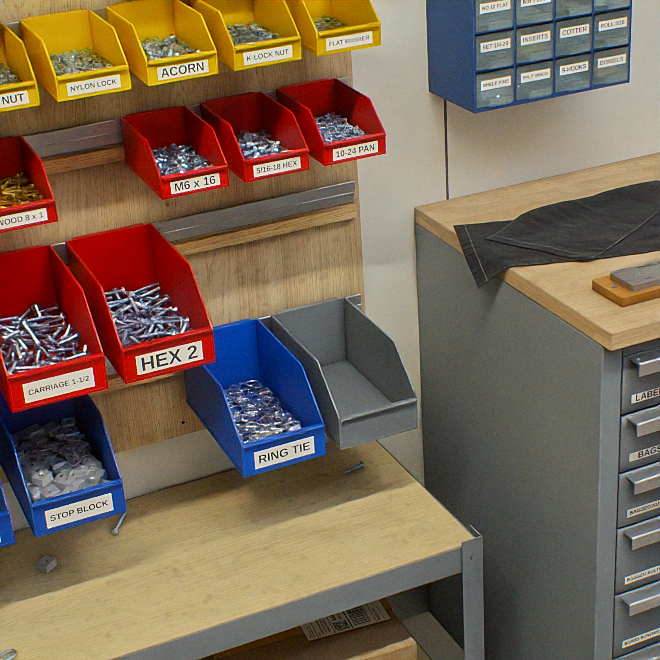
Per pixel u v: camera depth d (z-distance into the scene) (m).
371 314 2.508
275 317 2.383
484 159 2.485
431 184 2.458
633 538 2.126
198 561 2.243
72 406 2.287
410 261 2.500
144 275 2.253
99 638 2.079
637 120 2.594
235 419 2.293
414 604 2.809
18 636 2.095
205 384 2.243
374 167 2.397
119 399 2.336
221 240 2.290
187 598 2.155
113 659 2.034
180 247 2.264
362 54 2.307
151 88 2.156
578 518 2.165
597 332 1.987
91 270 2.211
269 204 2.303
